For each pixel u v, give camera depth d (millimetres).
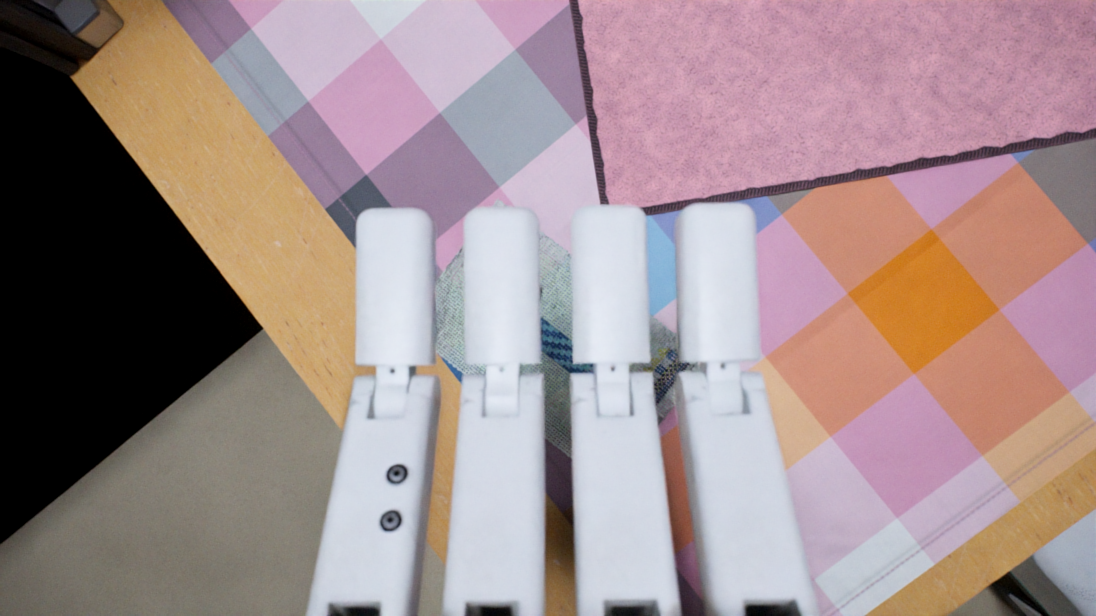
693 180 319
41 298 616
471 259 123
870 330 314
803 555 103
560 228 327
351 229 337
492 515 107
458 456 114
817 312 316
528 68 328
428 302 125
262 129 341
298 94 339
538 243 126
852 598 315
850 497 315
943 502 312
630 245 122
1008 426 309
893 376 313
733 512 106
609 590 99
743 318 121
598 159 323
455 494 110
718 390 122
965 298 310
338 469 113
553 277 328
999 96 307
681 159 320
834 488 316
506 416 122
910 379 313
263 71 341
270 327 342
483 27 330
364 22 336
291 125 339
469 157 331
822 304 316
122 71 349
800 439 317
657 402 322
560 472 328
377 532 105
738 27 317
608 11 322
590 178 326
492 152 330
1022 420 308
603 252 122
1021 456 309
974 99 308
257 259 342
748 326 121
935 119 309
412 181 334
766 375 319
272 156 342
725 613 98
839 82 313
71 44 334
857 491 315
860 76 312
